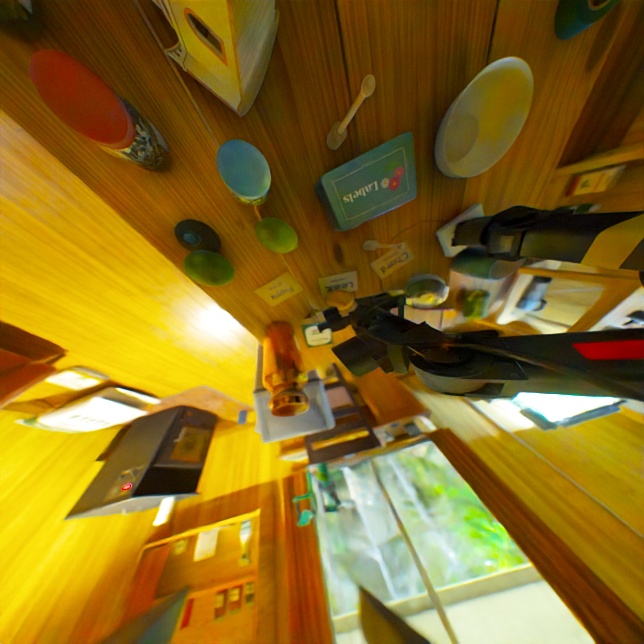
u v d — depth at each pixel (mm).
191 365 1394
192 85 185
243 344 1351
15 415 1264
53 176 612
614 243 172
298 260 336
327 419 805
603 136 868
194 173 230
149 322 1066
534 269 1103
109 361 1206
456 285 468
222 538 1483
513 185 321
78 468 1384
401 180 244
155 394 1552
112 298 928
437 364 144
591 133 853
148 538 1512
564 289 1304
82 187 642
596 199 985
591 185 846
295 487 1582
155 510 1643
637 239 159
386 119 231
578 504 1120
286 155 235
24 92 170
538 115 260
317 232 309
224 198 253
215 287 339
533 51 217
